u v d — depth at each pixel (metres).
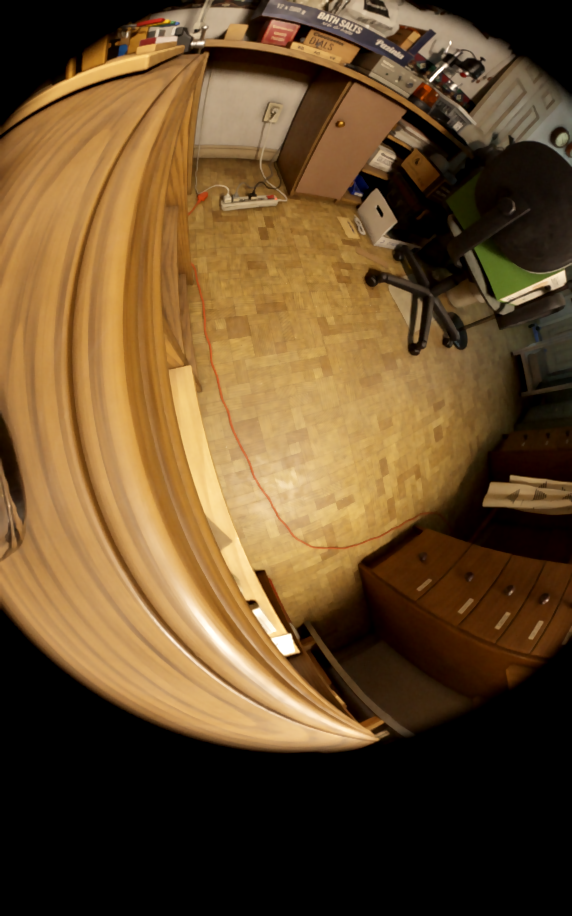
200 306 0.690
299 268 0.865
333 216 1.023
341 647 0.541
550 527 0.598
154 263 0.053
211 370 0.666
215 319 0.701
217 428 0.637
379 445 0.831
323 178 0.846
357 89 0.376
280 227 0.880
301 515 0.666
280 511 0.646
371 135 0.603
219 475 0.607
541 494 0.508
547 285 0.423
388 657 0.405
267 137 0.809
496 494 0.715
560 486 0.435
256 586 0.255
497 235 0.434
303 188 0.893
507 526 0.909
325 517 0.693
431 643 0.273
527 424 1.288
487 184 0.389
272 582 0.567
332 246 0.963
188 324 0.595
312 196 0.996
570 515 0.484
